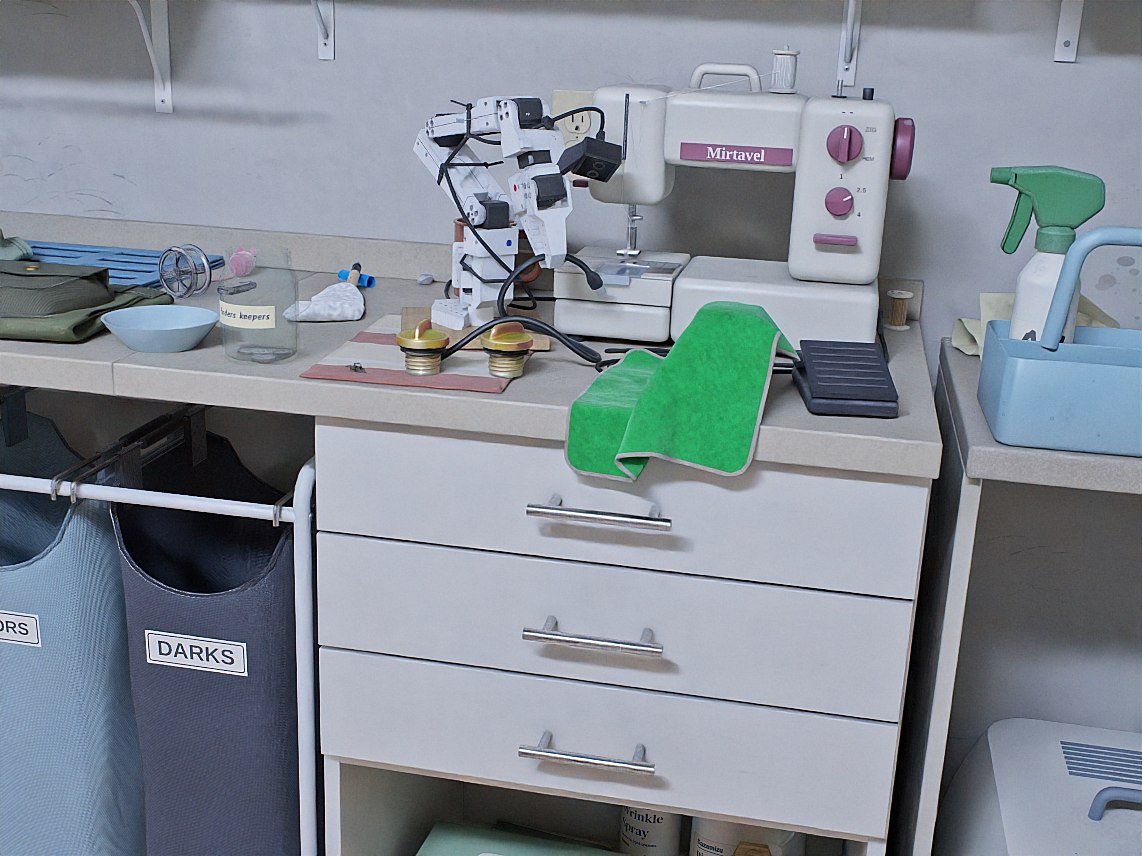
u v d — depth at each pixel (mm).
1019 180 1279
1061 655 1775
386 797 1626
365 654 1378
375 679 1382
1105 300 1637
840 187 1397
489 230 1415
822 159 1398
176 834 1640
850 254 1419
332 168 1792
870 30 1606
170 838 1643
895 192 1652
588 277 1394
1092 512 1713
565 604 1314
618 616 1306
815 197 1410
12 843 1696
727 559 1266
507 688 1354
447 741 1386
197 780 1608
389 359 1369
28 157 1878
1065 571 1742
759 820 1360
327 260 1811
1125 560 1722
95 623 1610
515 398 1256
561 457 1271
